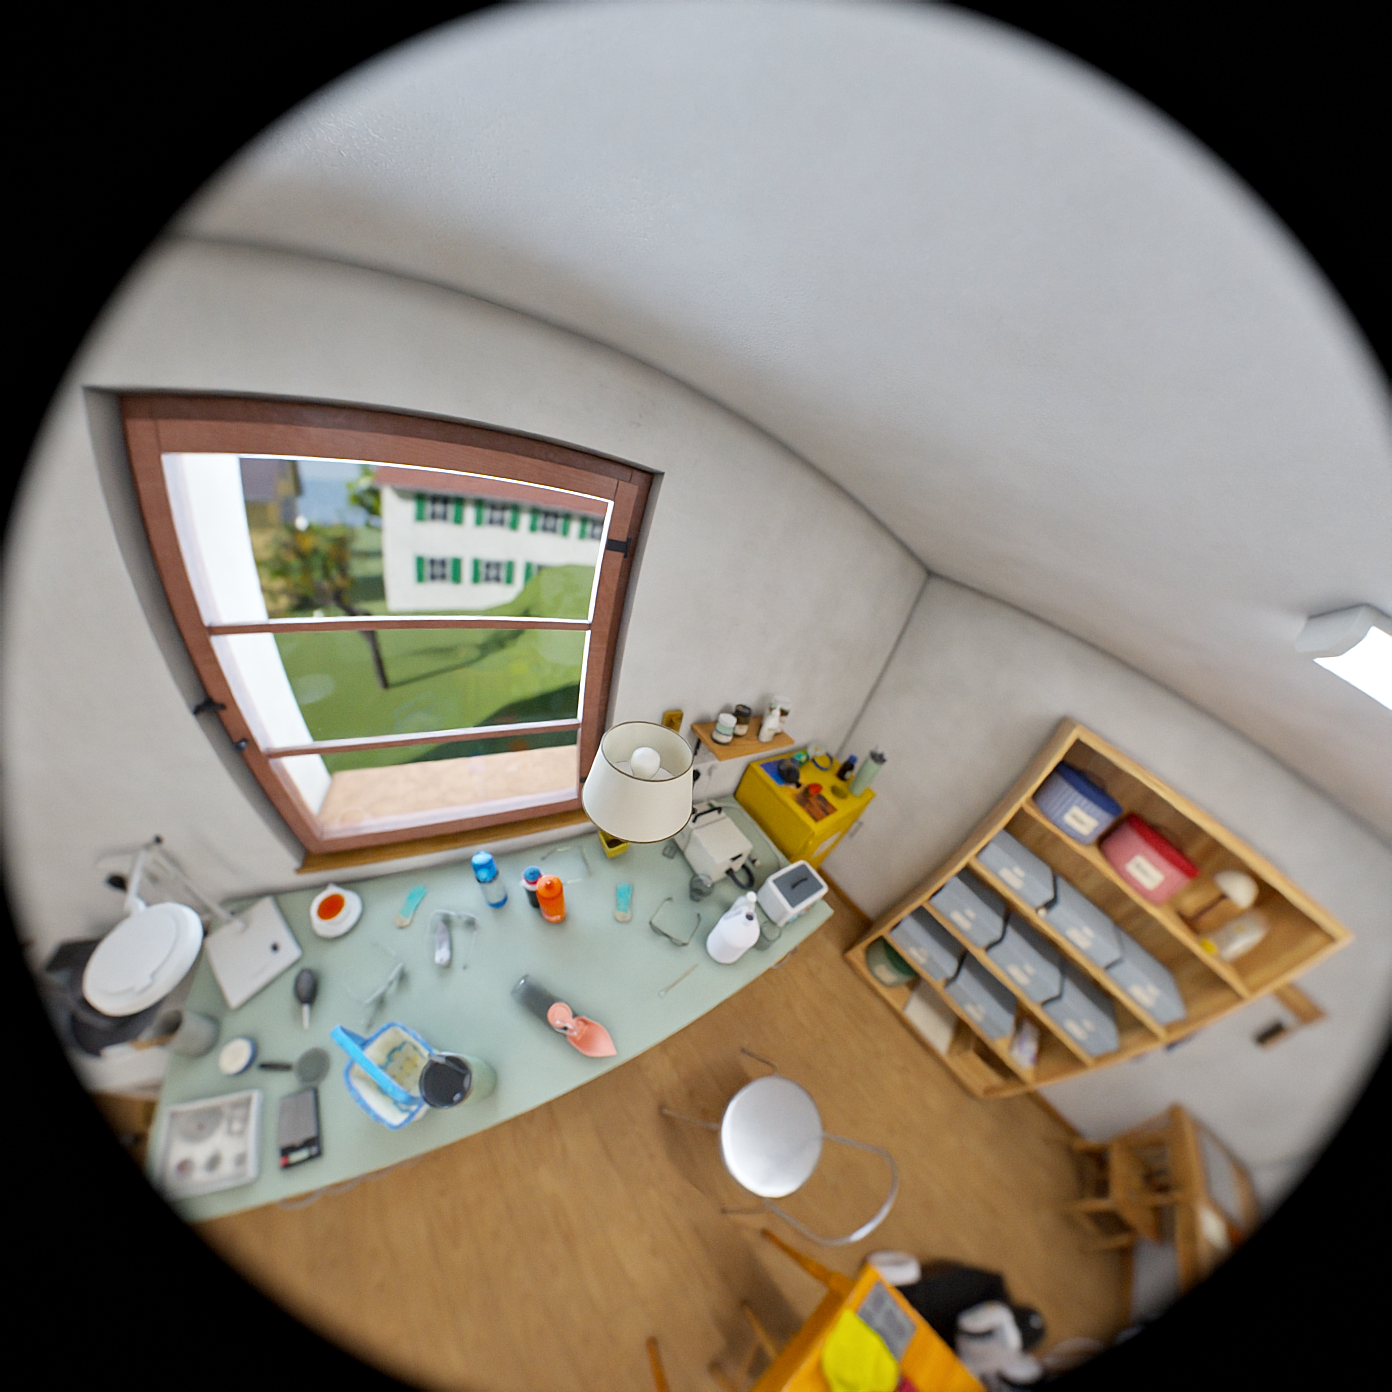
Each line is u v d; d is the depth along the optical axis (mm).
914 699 1691
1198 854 571
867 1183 617
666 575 735
